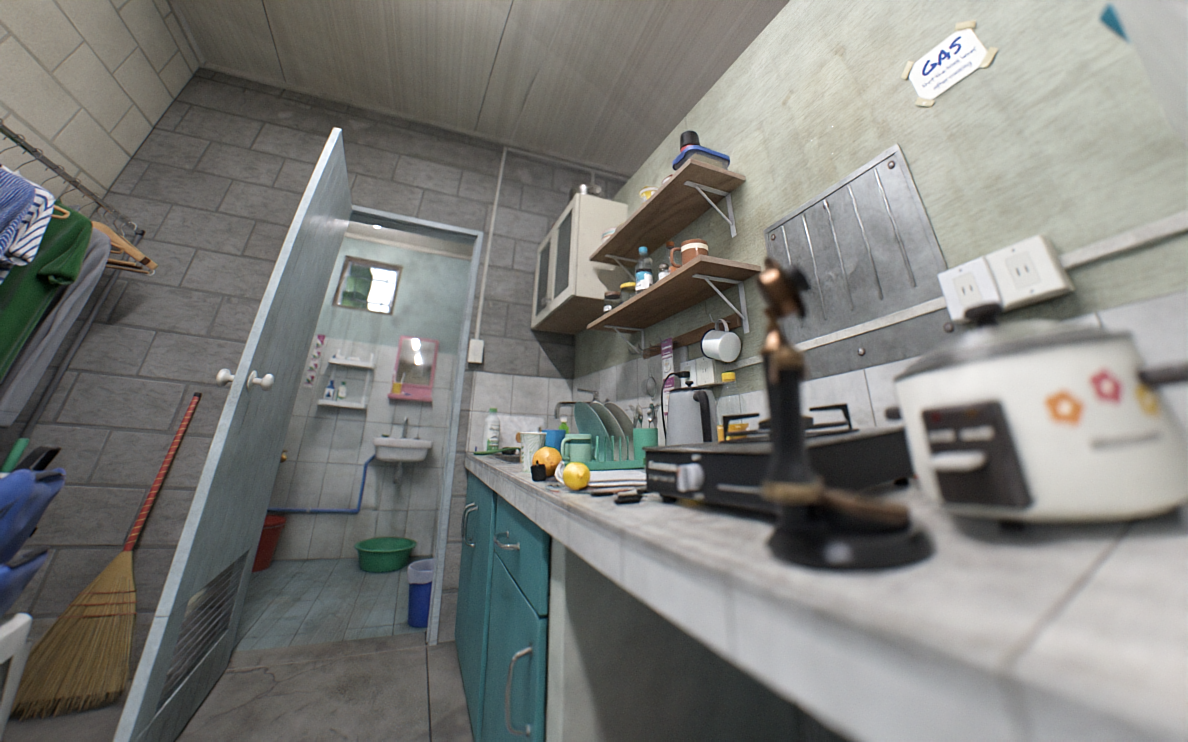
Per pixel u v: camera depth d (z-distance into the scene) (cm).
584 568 63.8
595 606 61.5
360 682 111.5
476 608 109.5
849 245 87.4
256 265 171.5
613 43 209.3
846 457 47.9
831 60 103.3
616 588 64.4
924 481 35.5
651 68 225.1
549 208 268.4
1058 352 28.5
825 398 82.6
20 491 62.7
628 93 241.5
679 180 126.4
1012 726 12.5
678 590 32.7
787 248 104.4
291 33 186.4
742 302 116.0
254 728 86.8
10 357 84.1
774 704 64.9
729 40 208.4
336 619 150.7
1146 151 44.6
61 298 98.4
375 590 184.9
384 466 263.5
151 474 121.8
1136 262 43.7
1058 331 30.3
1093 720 10.8
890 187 80.7
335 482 244.4
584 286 175.5
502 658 77.1
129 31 143.7
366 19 184.6
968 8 70.8
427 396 293.6
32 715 78.3
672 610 32.6
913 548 25.5
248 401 105.5
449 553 157.6
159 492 120.8
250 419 108.7
